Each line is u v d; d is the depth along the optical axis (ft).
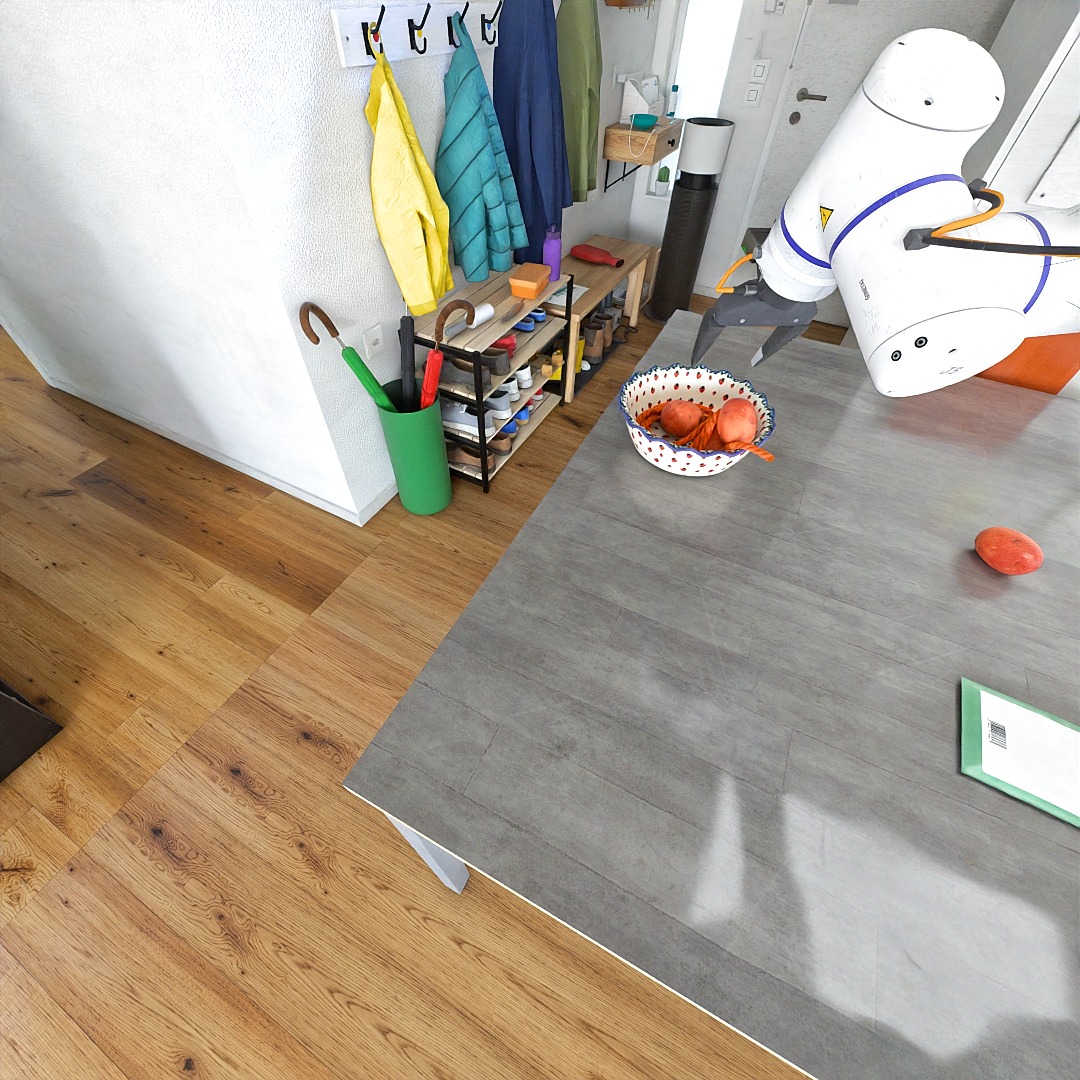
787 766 1.822
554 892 1.557
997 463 3.004
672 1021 3.402
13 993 3.421
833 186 1.408
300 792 4.289
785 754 1.850
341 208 4.439
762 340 3.958
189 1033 3.313
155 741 4.542
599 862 1.612
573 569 2.400
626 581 2.360
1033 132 3.077
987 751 1.836
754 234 1.990
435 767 1.792
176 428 7.123
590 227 9.228
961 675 2.077
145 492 6.652
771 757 1.841
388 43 4.193
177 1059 3.233
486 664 2.062
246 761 4.446
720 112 9.180
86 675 4.943
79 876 3.864
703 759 1.831
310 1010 3.398
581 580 2.358
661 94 8.794
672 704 1.967
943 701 2.000
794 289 1.734
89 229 4.894
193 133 3.528
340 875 3.905
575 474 2.854
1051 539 2.600
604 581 2.357
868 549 2.526
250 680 4.947
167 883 3.847
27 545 6.012
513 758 1.819
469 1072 3.224
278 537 6.184
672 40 8.788
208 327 5.050
